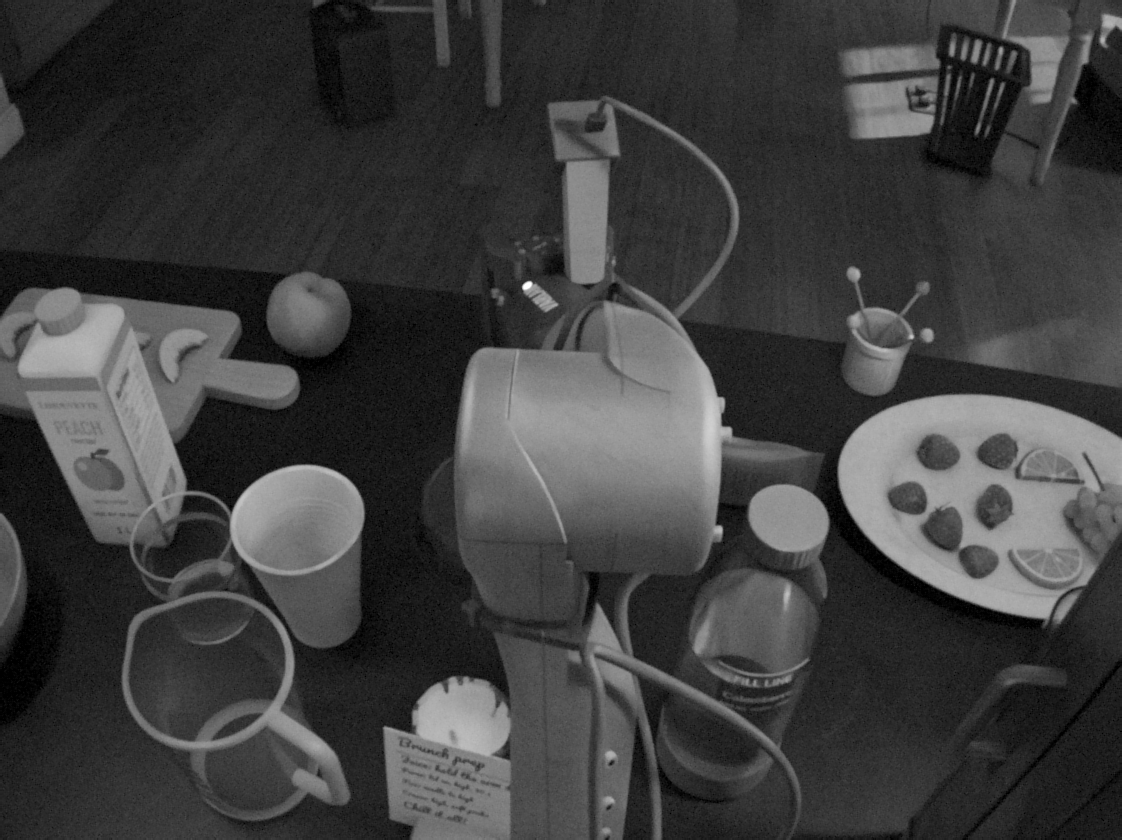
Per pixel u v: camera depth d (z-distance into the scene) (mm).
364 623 782
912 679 744
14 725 703
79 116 3151
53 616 775
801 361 984
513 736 353
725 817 672
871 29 3593
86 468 751
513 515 281
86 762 687
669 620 785
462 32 3471
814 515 513
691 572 299
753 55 3379
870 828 661
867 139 3012
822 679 747
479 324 1017
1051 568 793
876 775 690
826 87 3237
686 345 313
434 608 792
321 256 2579
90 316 693
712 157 2906
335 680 746
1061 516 841
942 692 734
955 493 861
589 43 3409
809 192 2795
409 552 829
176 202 2765
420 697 738
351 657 761
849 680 745
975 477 874
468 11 3526
